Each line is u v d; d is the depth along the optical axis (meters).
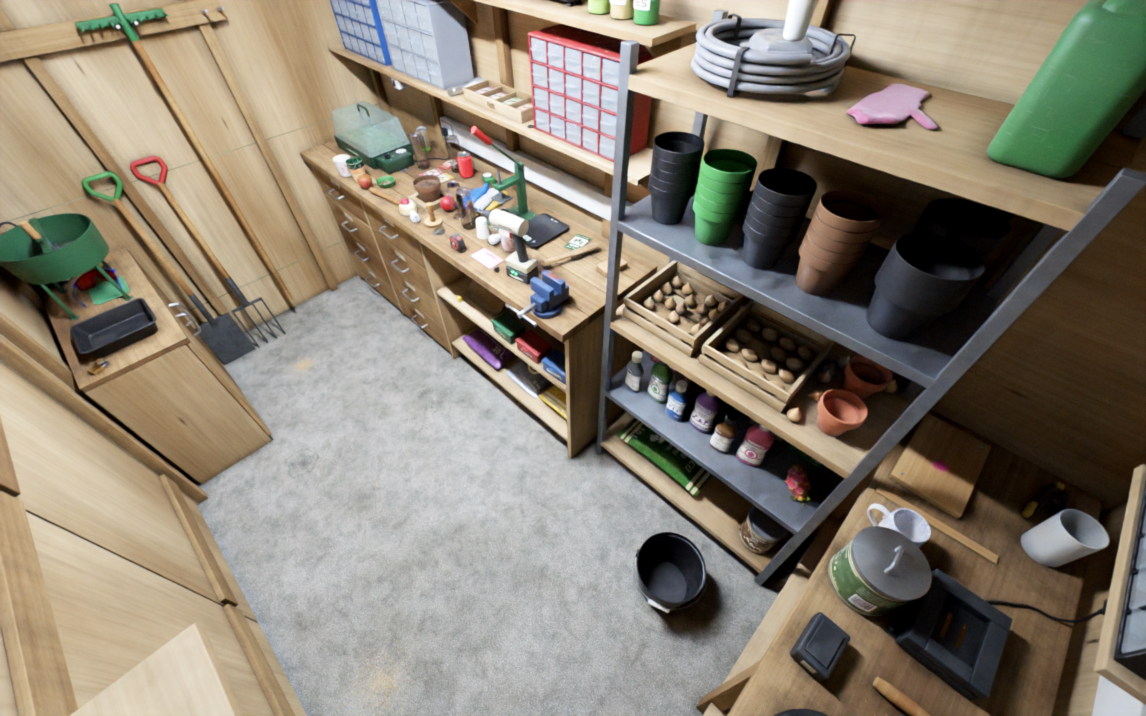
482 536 2.082
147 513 1.619
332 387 2.646
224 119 2.329
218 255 2.621
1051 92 0.692
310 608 1.893
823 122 0.897
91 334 1.870
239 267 2.731
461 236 1.941
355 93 2.695
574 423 2.129
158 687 0.459
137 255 2.361
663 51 1.317
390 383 2.663
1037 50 0.918
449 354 2.807
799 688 0.966
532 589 1.936
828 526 1.879
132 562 1.318
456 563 2.006
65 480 1.294
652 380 1.864
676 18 1.321
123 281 2.097
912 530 1.143
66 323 1.925
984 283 1.156
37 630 0.825
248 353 2.823
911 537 1.145
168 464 2.026
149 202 2.287
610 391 1.959
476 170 2.448
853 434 1.346
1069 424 1.228
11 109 1.839
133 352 1.815
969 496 1.220
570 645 1.802
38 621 0.840
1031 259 1.042
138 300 1.933
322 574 1.980
